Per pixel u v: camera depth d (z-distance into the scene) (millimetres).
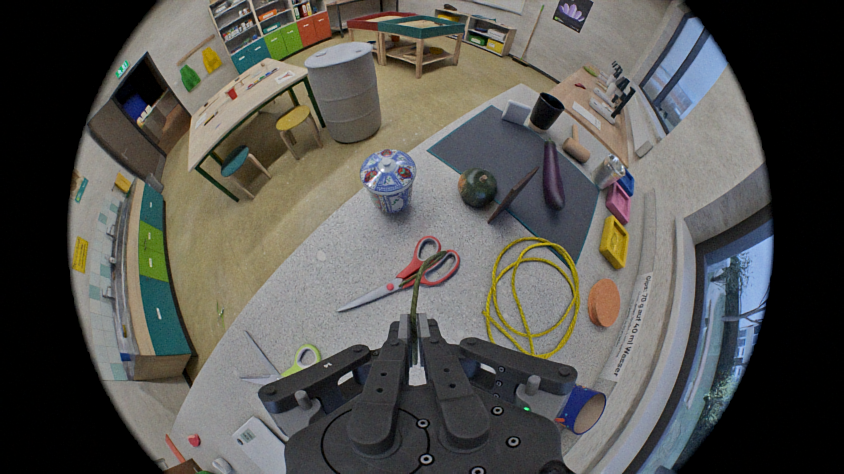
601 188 400
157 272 726
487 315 285
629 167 648
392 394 51
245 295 1029
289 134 1355
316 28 2186
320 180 1353
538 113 398
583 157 404
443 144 406
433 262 289
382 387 54
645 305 245
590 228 362
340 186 1340
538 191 380
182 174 1379
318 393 57
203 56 1000
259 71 1078
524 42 2070
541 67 2270
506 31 2073
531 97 528
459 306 299
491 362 72
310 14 1842
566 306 302
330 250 319
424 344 91
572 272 319
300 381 56
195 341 808
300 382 55
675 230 242
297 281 297
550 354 261
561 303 304
